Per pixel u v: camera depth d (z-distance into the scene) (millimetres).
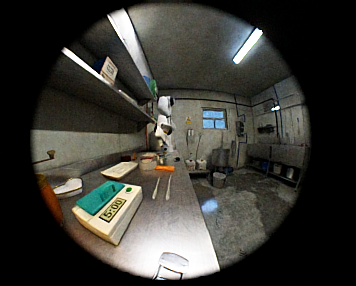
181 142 2080
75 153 225
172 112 2069
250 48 425
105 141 444
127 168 415
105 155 427
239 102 1913
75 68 85
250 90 1476
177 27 433
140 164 421
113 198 127
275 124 1076
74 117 216
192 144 2063
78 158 239
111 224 66
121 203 117
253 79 1041
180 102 2045
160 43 686
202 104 2008
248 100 1877
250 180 1165
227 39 459
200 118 2026
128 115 655
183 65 1166
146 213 140
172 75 1478
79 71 102
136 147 906
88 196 97
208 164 2051
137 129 956
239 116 1935
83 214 59
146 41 623
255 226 294
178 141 2084
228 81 1420
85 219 52
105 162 419
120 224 79
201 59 966
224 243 282
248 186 1008
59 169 131
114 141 540
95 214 69
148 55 896
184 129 2064
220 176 1395
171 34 541
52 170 100
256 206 532
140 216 128
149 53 857
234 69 995
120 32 270
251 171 1521
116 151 559
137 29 409
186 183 284
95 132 358
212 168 2046
